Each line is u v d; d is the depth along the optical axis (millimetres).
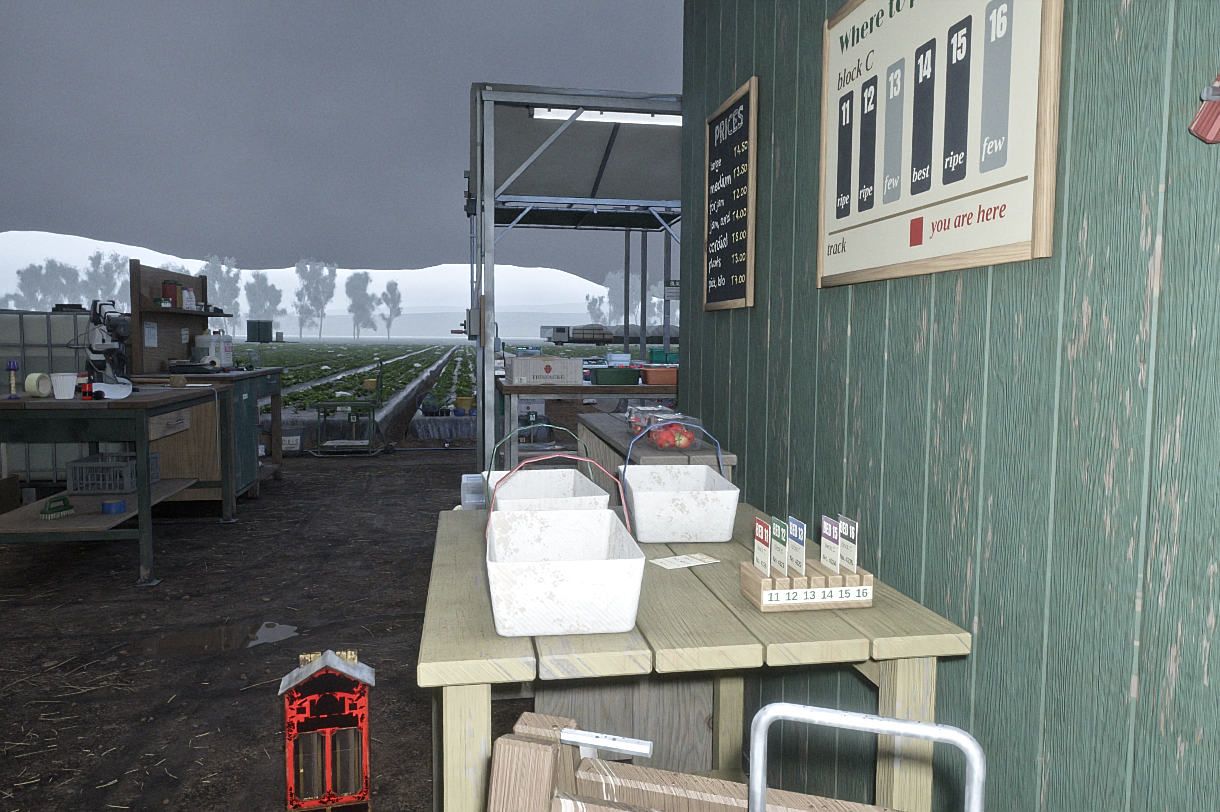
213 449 5087
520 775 544
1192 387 826
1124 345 910
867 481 1496
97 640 3027
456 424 8444
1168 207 854
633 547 983
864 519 1508
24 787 2041
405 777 2101
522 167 3834
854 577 1016
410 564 4075
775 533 1051
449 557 1243
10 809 1945
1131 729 904
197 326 6126
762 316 2019
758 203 2043
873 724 484
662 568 1192
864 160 1473
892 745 970
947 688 1248
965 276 1198
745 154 2095
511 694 1773
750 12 2091
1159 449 866
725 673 1623
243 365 21507
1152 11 871
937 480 1271
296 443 7665
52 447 4895
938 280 1266
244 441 5370
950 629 950
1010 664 1104
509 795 544
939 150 1240
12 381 3670
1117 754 922
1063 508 1004
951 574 1236
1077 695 982
